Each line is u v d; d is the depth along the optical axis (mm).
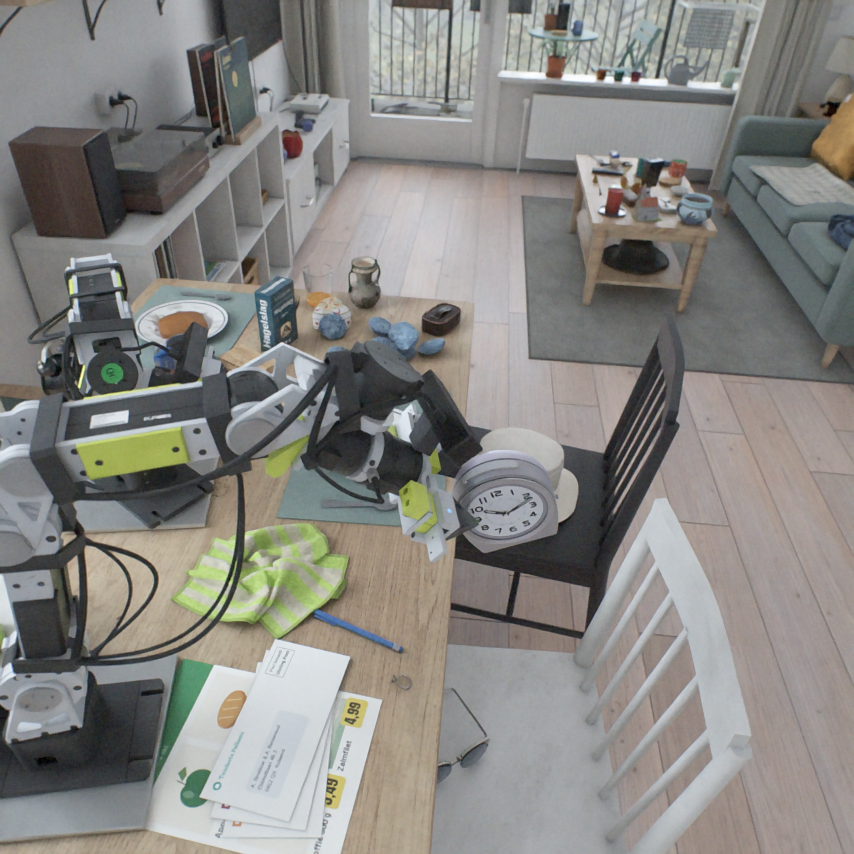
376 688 927
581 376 2899
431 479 717
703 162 4711
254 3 3592
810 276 3084
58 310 2115
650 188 3341
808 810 1547
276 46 4286
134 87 2622
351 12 4495
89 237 1974
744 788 1581
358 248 3834
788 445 2580
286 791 813
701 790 822
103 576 1059
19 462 555
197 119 2979
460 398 1458
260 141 2883
